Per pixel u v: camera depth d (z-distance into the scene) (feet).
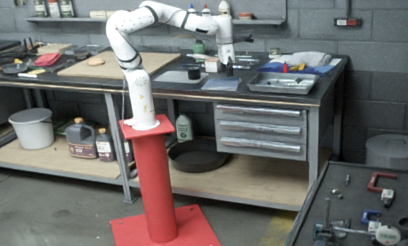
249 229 8.867
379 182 5.757
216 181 9.395
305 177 9.323
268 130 7.925
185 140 11.010
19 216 9.725
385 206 5.225
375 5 8.782
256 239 8.583
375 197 5.469
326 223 4.332
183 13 7.039
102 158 10.422
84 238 8.918
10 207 10.058
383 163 8.799
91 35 11.263
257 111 7.836
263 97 7.638
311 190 6.051
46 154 10.960
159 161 7.870
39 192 10.556
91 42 11.354
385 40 9.002
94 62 9.558
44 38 11.791
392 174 5.827
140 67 7.464
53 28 11.560
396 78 9.253
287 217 9.135
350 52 9.334
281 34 9.655
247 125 8.036
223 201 9.784
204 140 10.562
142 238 8.746
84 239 8.890
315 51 9.572
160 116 8.081
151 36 10.717
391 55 9.088
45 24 11.589
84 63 9.787
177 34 10.471
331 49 9.440
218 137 8.471
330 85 7.947
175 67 9.318
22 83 9.326
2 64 10.339
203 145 10.597
